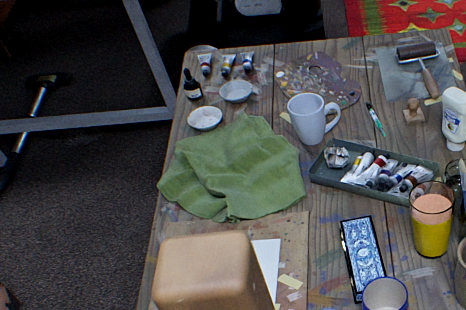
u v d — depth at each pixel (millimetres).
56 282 2175
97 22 3273
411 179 1320
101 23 3266
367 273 1176
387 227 1310
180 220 1323
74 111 2795
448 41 1726
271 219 1304
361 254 1206
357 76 1636
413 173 1343
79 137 2678
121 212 2383
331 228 1293
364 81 1621
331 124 1449
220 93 1567
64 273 2200
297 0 2834
